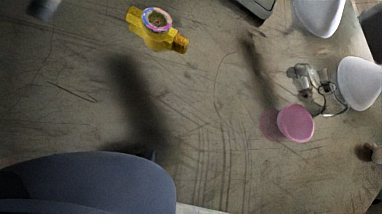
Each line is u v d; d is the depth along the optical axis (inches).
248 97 11.99
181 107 9.71
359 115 18.41
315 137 14.57
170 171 8.92
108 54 8.46
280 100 13.37
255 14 13.28
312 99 15.19
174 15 10.40
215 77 11.03
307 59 15.77
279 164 12.32
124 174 2.76
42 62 7.29
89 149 7.55
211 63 11.06
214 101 10.73
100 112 7.94
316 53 16.57
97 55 8.24
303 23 16.22
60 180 2.29
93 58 8.15
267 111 12.58
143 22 8.36
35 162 2.59
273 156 12.18
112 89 8.31
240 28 12.65
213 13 11.75
